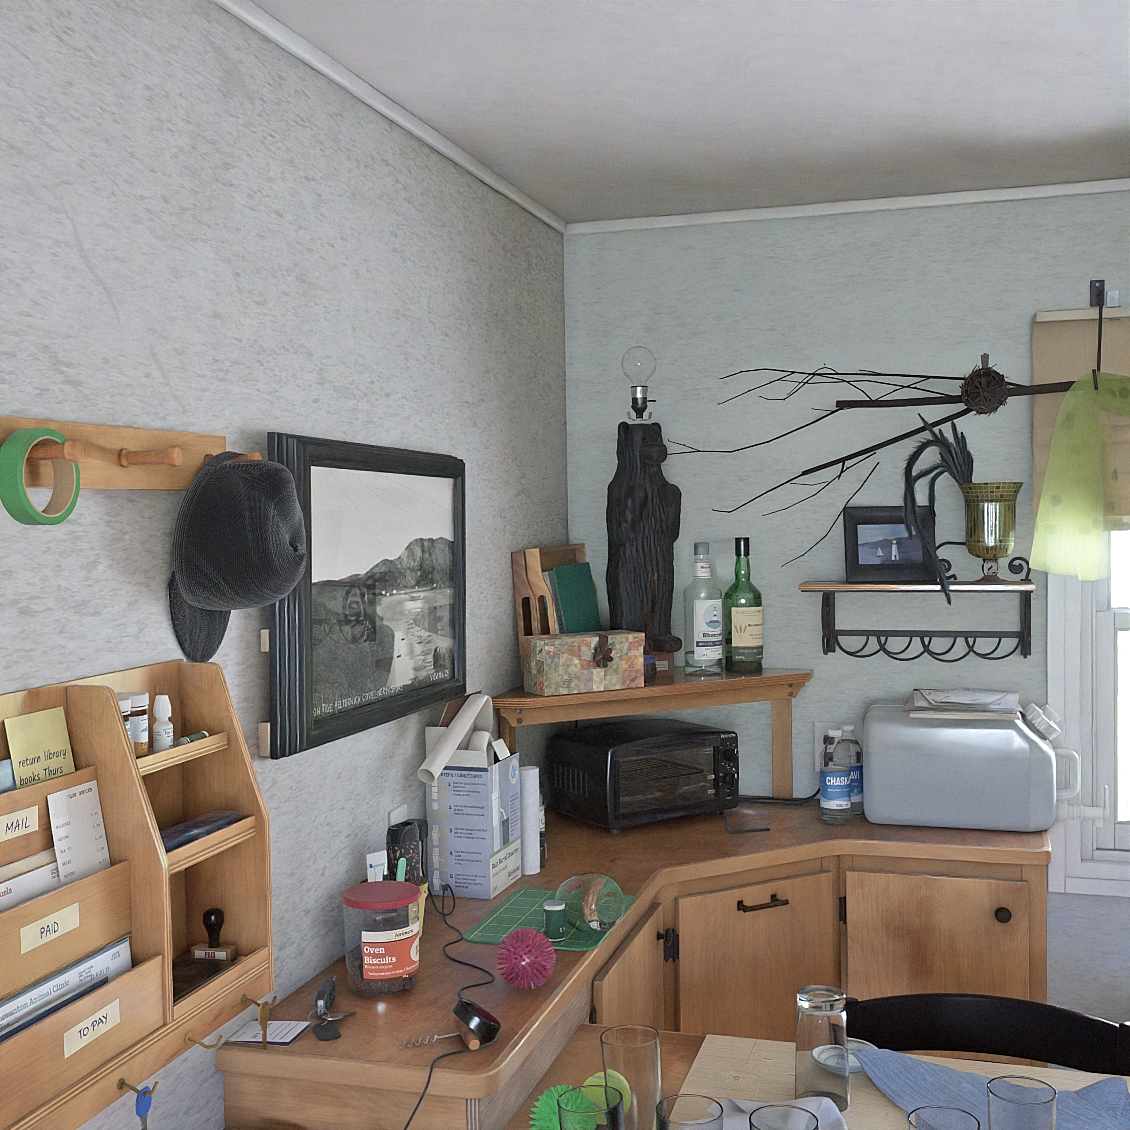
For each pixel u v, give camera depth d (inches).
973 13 74.24
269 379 73.31
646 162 104.80
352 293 83.28
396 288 89.72
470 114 91.36
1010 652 116.68
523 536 115.29
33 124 54.93
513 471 112.79
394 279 89.41
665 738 112.09
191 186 66.04
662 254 124.48
